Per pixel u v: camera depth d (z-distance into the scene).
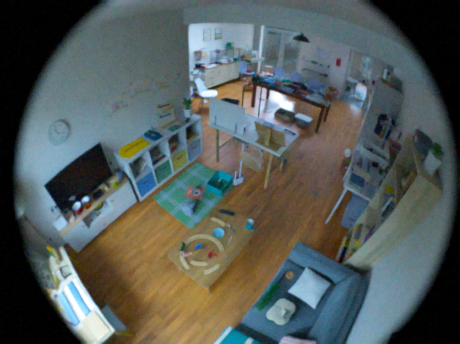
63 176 1.761
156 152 3.139
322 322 1.280
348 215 2.630
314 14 1.389
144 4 1.017
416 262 0.831
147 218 2.708
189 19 2.207
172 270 2.209
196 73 5.235
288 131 3.057
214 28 5.207
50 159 1.634
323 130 4.722
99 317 1.135
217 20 2.026
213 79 5.864
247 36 6.657
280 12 1.572
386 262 1.329
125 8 0.945
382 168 2.495
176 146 3.171
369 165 2.550
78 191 2.042
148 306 1.832
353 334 1.025
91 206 2.153
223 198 3.056
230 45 5.997
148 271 2.155
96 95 1.885
